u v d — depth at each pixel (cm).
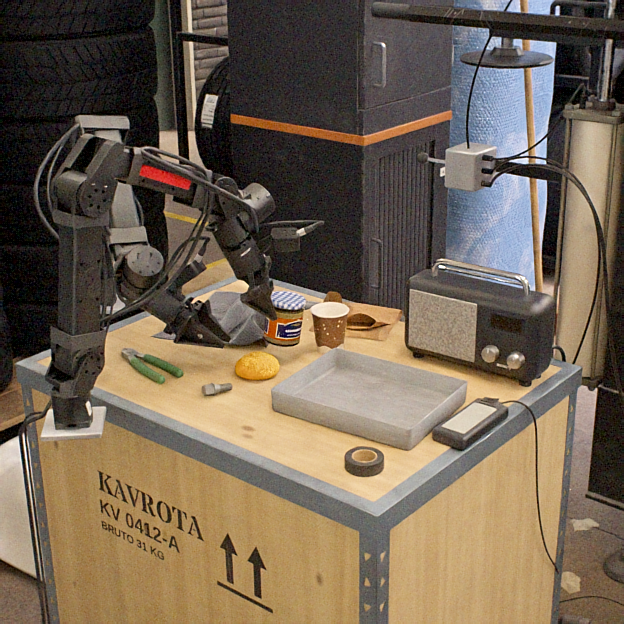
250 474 162.1
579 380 191.5
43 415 170.7
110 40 304.3
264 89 301.9
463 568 173.2
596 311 234.4
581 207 228.7
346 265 301.9
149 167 166.4
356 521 150.4
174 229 498.0
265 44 296.8
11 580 251.1
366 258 298.5
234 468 164.0
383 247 306.3
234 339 200.6
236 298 223.2
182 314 184.2
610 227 229.0
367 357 187.1
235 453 163.7
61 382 169.6
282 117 300.7
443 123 313.4
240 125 311.8
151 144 328.3
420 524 158.5
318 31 283.9
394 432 163.7
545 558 199.3
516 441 177.9
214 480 168.8
